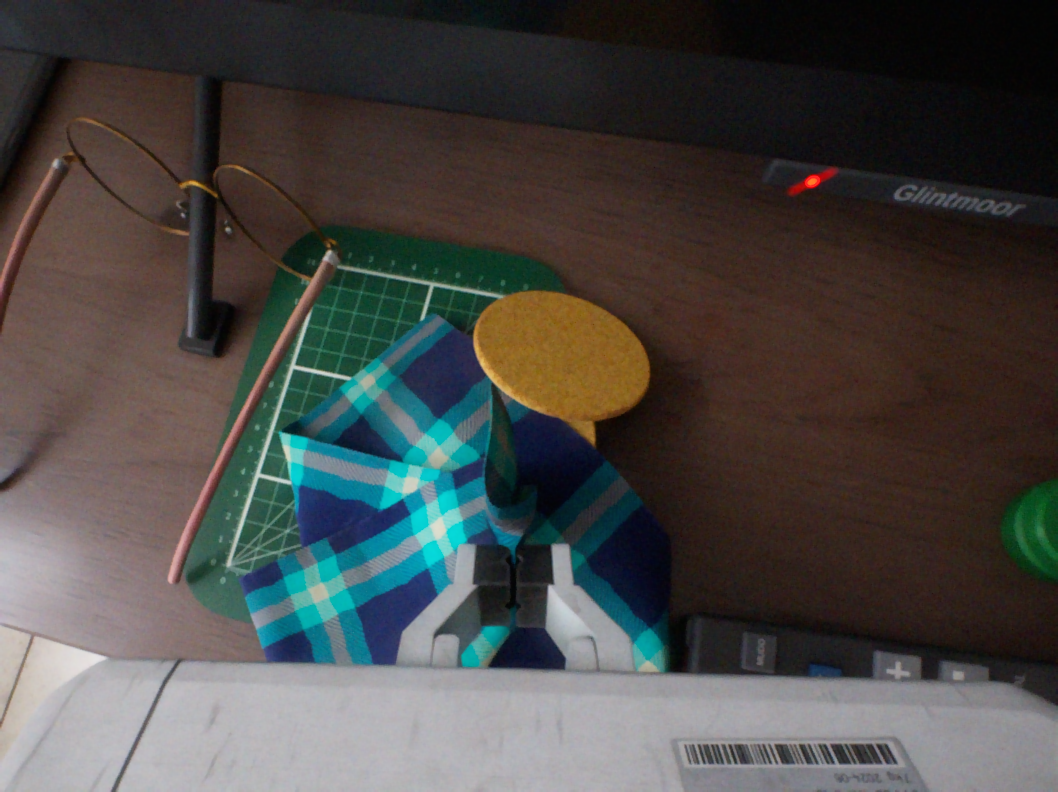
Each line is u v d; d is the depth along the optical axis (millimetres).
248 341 232
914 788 82
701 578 199
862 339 208
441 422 192
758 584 197
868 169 168
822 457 202
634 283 220
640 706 96
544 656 197
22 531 227
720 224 221
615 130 176
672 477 206
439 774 90
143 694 106
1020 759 84
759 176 223
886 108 150
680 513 204
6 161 254
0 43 206
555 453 188
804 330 211
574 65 160
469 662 167
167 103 256
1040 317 203
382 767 92
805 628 175
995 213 170
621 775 87
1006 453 196
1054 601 187
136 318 238
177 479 224
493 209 231
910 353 205
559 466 187
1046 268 206
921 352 205
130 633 215
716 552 200
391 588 190
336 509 197
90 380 236
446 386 195
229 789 91
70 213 251
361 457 196
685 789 85
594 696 98
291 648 193
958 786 82
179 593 216
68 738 101
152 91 258
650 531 192
